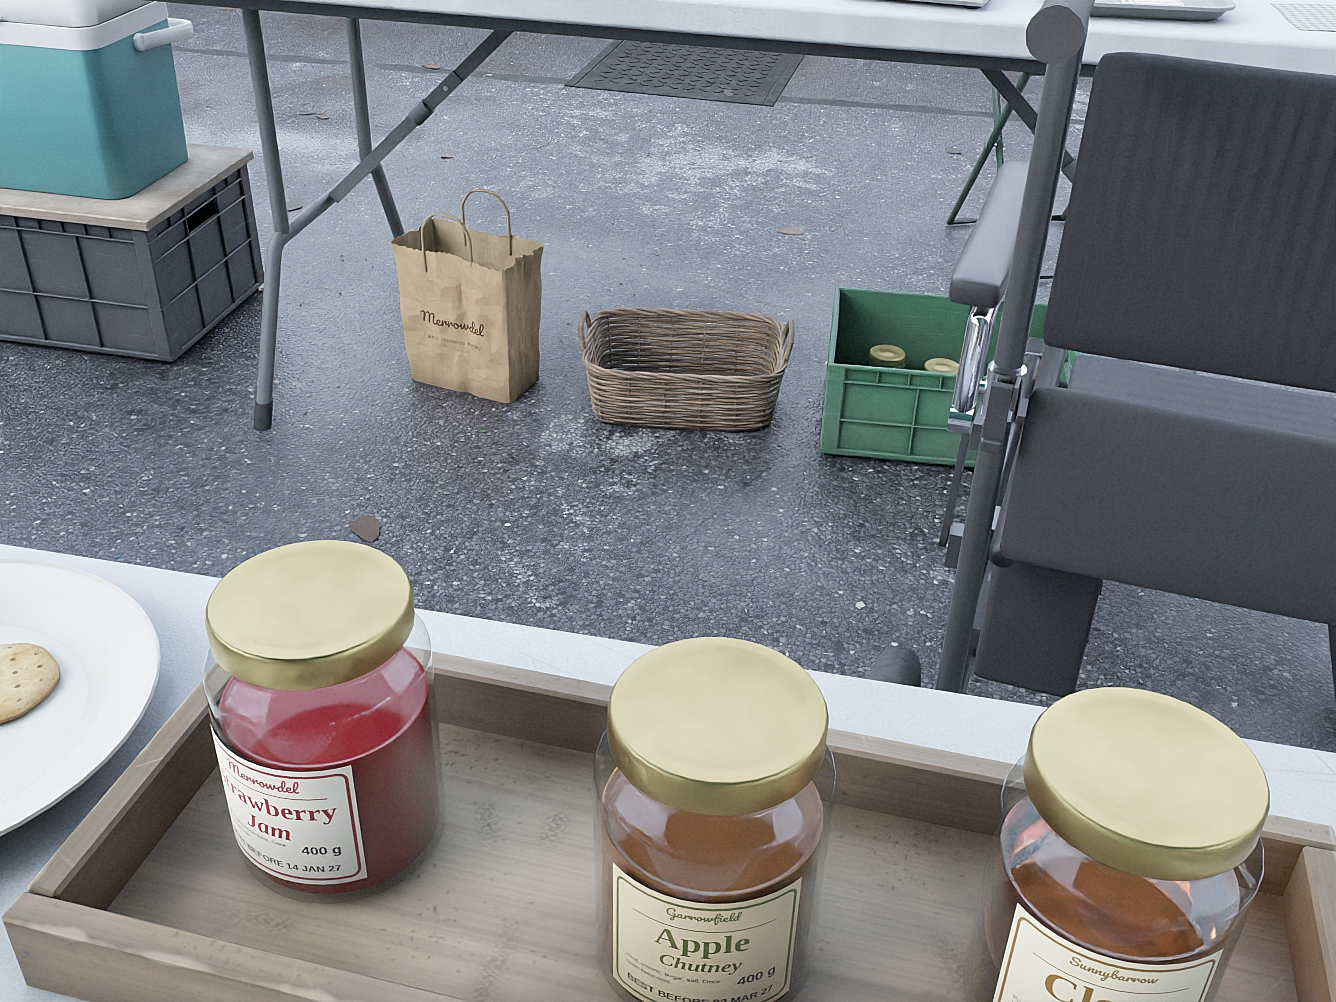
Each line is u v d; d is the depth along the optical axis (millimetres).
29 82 2180
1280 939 459
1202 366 953
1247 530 1000
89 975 425
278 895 465
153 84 2302
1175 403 1338
